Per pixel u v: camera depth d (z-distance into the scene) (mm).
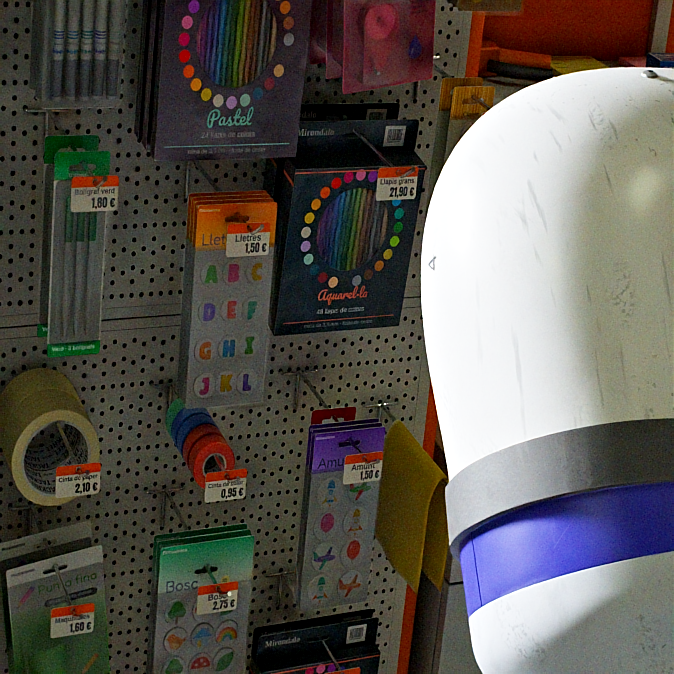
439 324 565
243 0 1708
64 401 1820
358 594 1996
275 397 2054
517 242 541
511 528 528
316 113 1905
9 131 1793
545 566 517
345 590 1983
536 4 2530
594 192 540
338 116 1906
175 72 1706
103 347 1958
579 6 2565
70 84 1635
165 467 2023
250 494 2087
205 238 1740
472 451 547
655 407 521
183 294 1789
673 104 564
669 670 510
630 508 512
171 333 1962
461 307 553
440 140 1897
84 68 1635
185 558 1872
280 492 2107
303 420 2084
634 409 520
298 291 1897
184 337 1795
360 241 1905
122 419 1973
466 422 550
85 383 1935
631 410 520
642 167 546
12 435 1805
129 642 2115
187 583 1885
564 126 555
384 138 1892
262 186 1947
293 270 1881
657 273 534
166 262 1927
